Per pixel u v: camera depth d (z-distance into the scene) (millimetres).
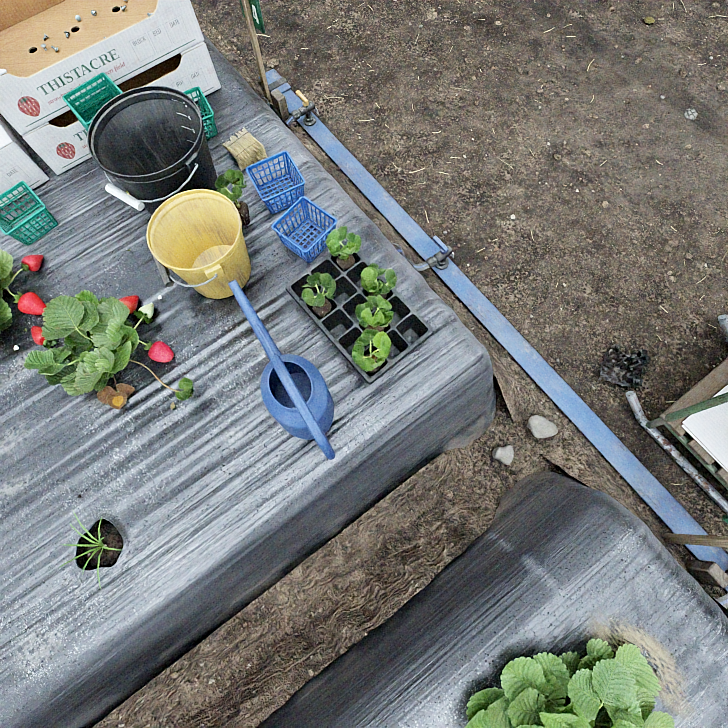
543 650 796
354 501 1026
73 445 938
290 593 1055
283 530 910
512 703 714
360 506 1065
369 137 1540
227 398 958
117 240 1091
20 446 945
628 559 836
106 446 936
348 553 1078
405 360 971
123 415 953
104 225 1104
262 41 1697
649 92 1557
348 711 822
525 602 831
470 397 1025
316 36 1696
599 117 1532
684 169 1455
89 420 953
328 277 898
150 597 848
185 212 960
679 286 1328
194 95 1200
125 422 952
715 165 1455
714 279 1331
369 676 873
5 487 916
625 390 1239
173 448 930
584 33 1655
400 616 978
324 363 975
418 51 1653
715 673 778
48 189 1143
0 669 814
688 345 1270
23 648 824
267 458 916
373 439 931
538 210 1427
